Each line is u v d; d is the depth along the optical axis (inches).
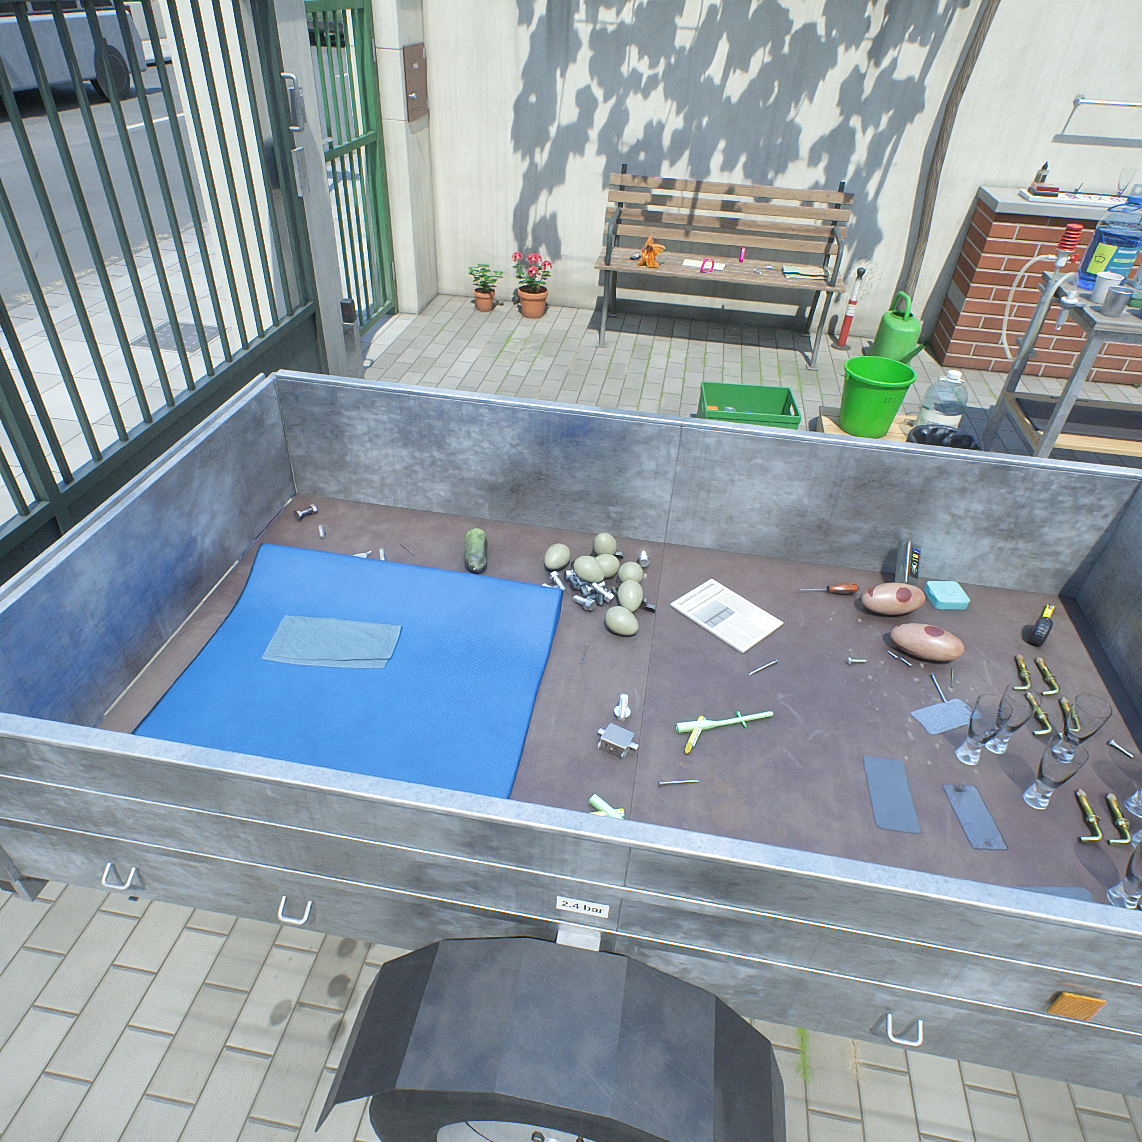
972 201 164.49
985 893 35.36
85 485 80.65
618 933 42.10
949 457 69.25
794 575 76.23
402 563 74.97
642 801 54.60
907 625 67.24
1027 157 158.38
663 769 56.88
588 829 37.04
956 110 151.87
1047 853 52.80
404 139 161.43
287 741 57.19
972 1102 58.50
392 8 148.29
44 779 42.92
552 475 77.22
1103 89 150.05
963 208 165.51
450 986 41.61
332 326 139.84
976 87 153.06
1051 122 154.37
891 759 58.52
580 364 164.57
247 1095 56.75
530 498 79.28
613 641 67.54
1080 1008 38.34
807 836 52.97
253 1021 60.65
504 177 177.12
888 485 71.76
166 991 62.13
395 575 69.10
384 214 167.65
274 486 79.01
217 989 62.40
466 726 59.07
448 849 40.30
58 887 68.56
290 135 110.25
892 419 131.58
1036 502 70.32
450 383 154.25
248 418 72.43
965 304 163.79
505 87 166.56
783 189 164.61
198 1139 54.57
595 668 64.82
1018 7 145.07
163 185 86.97
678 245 179.39
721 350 174.22
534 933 43.88
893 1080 59.40
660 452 73.70
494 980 40.96
